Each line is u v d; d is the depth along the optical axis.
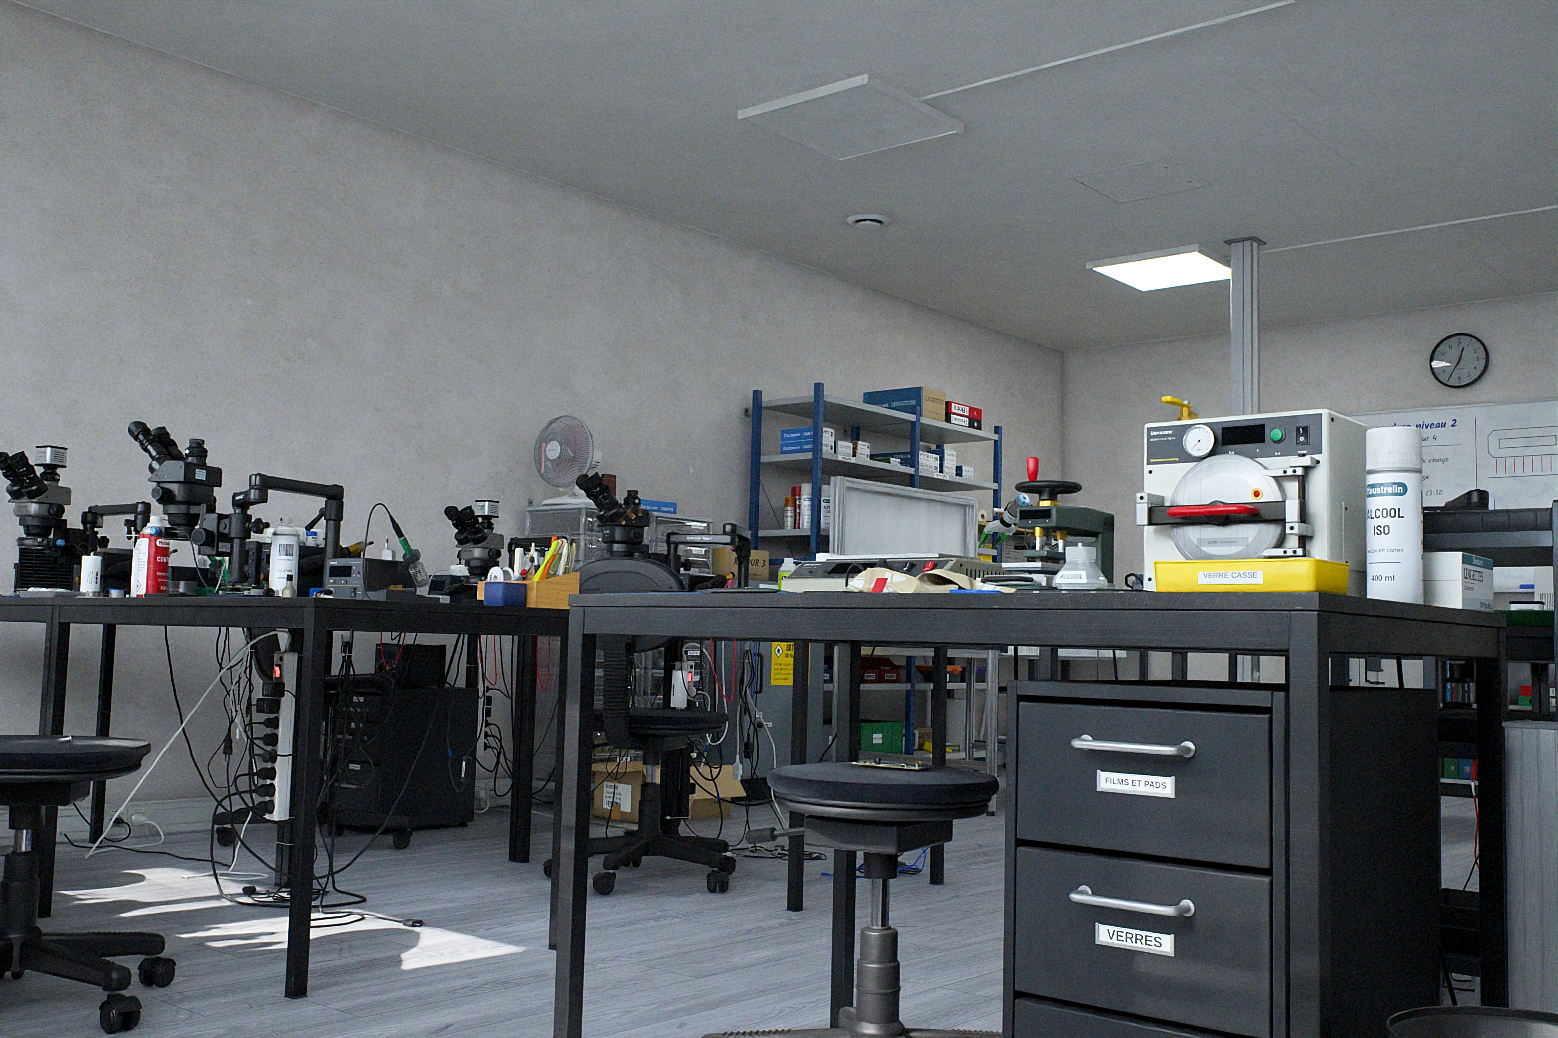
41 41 4.706
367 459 5.574
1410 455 1.799
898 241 7.127
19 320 4.625
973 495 8.747
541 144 5.865
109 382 4.835
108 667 4.669
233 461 5.159
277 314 5.308
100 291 4.823
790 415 7.482
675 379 6.856
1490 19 4.497
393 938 3.303
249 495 3.336
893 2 4.490
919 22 4.628
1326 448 1.837
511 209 6.147
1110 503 9.314
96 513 4.195
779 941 3.384
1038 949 1.667
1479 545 2.114
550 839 5.001
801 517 7.011
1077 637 1.627
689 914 3.690
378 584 3.350
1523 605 3.034
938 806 2.007
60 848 4.505
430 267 5.824
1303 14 4.497
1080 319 8.690
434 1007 2.699
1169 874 1.574
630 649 4.004
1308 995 1.432
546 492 6.239
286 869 3.911
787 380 7.474
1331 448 1.845
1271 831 1.512
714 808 5.717
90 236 4.804
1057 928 1.654
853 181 6.227
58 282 4.721
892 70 5.019
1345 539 1.867
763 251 7.363
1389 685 7.722
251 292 5.233
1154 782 1.593
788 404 7.091
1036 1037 1.660
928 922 3.668
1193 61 4.875
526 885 4.058
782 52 4.891
